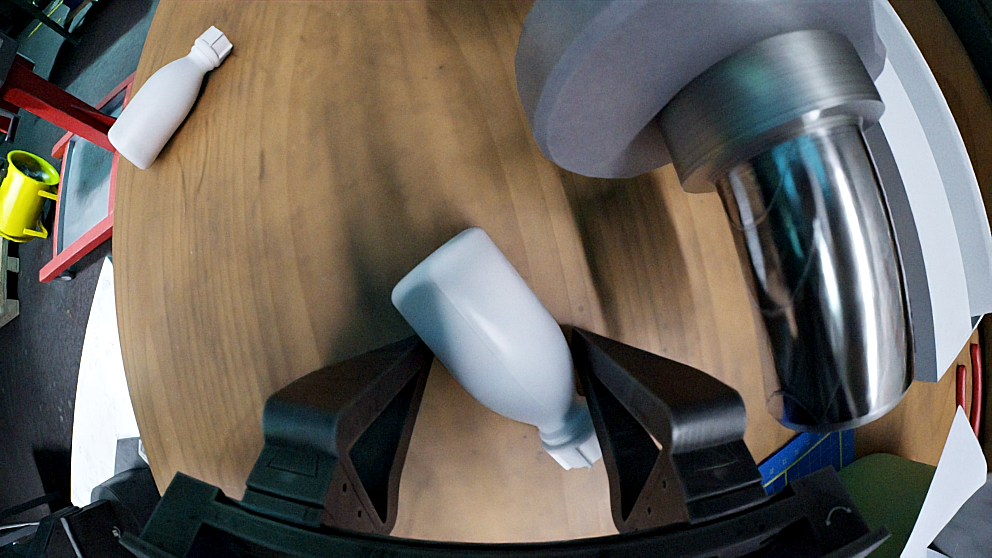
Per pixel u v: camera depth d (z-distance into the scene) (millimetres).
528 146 161
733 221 70
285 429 67
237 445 144
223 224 157
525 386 114
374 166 160
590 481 145
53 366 975
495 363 112
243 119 163
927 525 53
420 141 161
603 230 157
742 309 154
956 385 146
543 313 123
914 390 147
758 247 63
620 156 95
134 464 260
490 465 146
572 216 158
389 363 101
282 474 61
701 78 56
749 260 67
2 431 880
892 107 95
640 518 76
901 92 97
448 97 164
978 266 79
